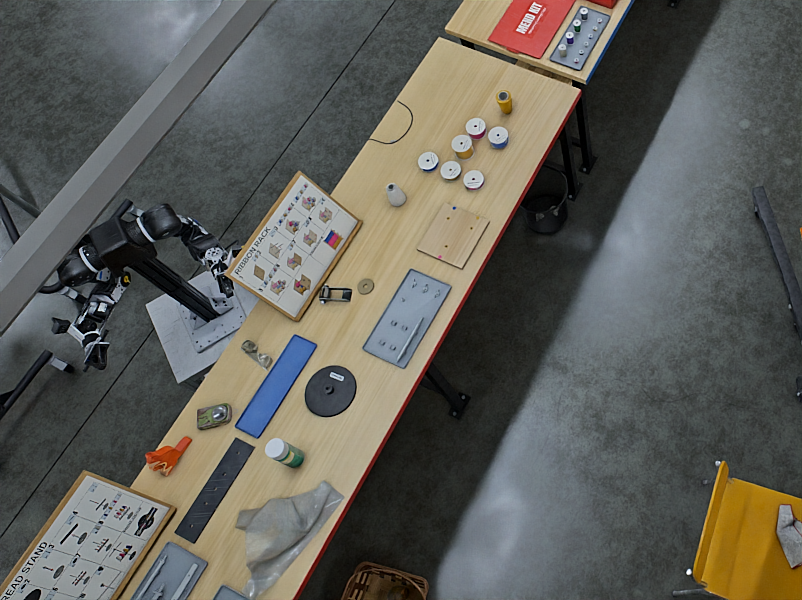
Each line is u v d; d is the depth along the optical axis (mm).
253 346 2959
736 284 3973
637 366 3792
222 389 2902
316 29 4749
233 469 2766
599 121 4423
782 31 4689
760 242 4075
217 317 3427
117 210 4028
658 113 4441
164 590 2600
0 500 3560
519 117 3418
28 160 4365
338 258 3114
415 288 3065
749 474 3562
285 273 2964
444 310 3027
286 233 2957
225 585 2595
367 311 3030
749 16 4744
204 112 4491
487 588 3369
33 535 3492
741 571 2975
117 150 1680
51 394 3774
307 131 4423
